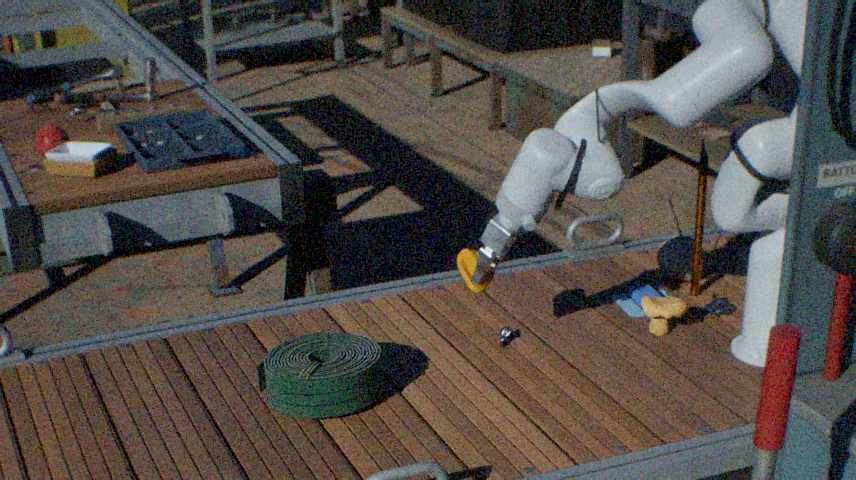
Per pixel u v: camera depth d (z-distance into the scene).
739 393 2.039
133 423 2.001
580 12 5.474
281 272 4.157
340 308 2.360
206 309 3.918
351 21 7.596
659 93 1.779
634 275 2.482
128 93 3.206
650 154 5.080
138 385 2.114
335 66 6.594
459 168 5.050
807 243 1.511
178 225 2.617
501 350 2.192
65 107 3.113
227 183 2.618
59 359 2.209
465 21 5.660
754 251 2.068
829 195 1.491
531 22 5.407
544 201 1.869
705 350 2.176
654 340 2.213
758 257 2.057
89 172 2.594
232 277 4.133
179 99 3.133
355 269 4.161
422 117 5.704
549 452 1.892
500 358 2.165
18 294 4.072
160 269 4.213
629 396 2.038
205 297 3.998
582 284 2.437
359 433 1.955
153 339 2.267
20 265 2.523
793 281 1.530
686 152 4.462
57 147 2.639
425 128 5.551
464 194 4.777
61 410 2.046
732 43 1.723
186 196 2.604
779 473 1.636
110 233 2.473
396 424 1.976
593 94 1.858
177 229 2.621
